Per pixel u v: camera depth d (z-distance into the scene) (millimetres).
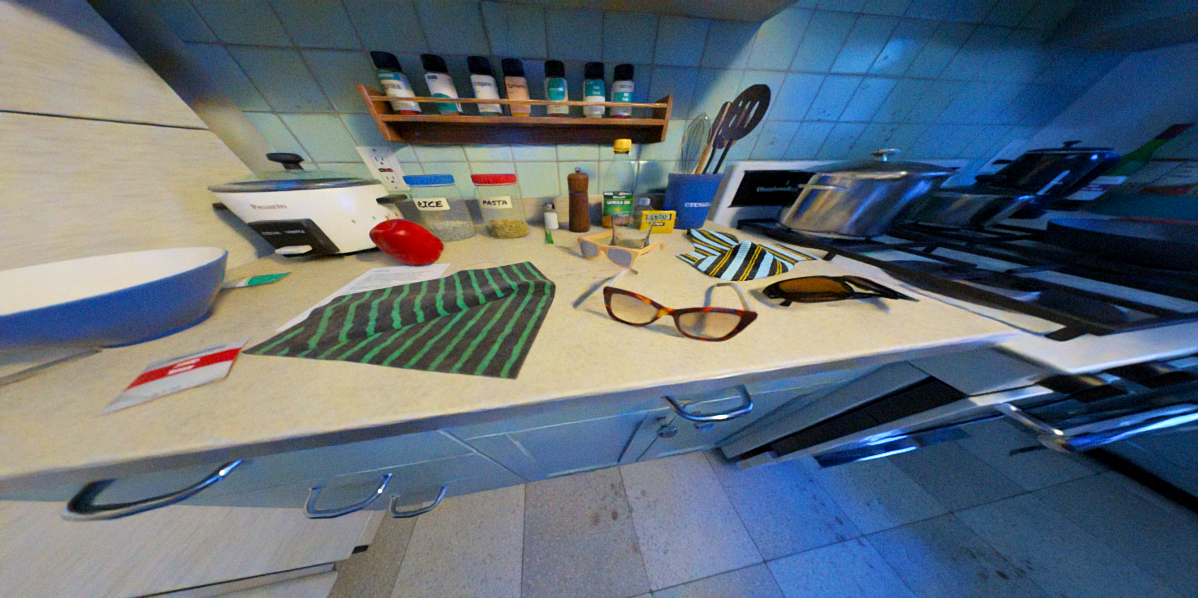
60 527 246
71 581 248
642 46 450
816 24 465
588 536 614
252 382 186
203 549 335
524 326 240
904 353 222
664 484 711
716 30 450
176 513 317
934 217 566
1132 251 365
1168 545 593
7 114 248
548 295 294
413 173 543
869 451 608
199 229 373
